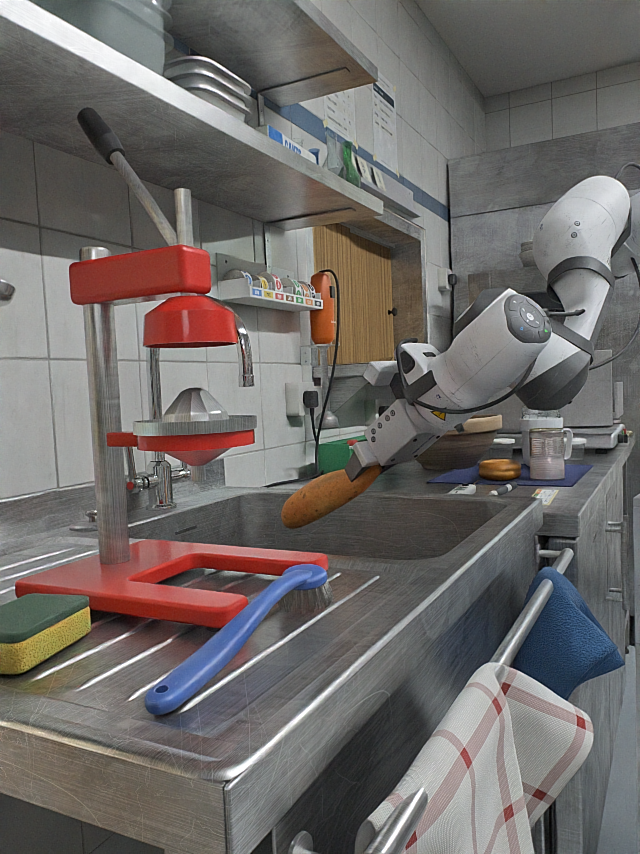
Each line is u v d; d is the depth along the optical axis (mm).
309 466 1823
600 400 2104
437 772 478
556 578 918
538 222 2744
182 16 1272
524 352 795
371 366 940
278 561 725
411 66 2544
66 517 1066
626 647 2666
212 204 1447
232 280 1448
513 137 3453
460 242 2894
